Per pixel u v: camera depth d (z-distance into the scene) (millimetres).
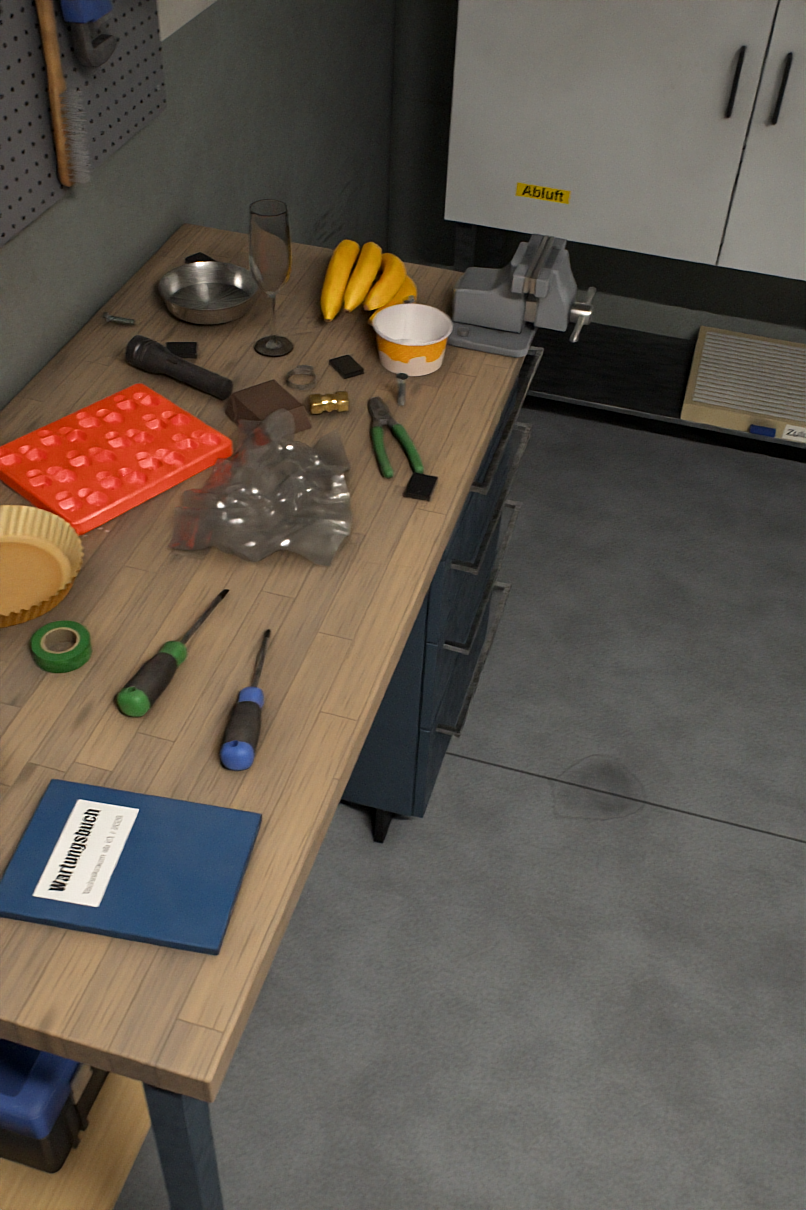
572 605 2746
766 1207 1796
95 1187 1600
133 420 1600
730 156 2490
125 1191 1770
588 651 2640
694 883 2210
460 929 2117
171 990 1028
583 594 2775
